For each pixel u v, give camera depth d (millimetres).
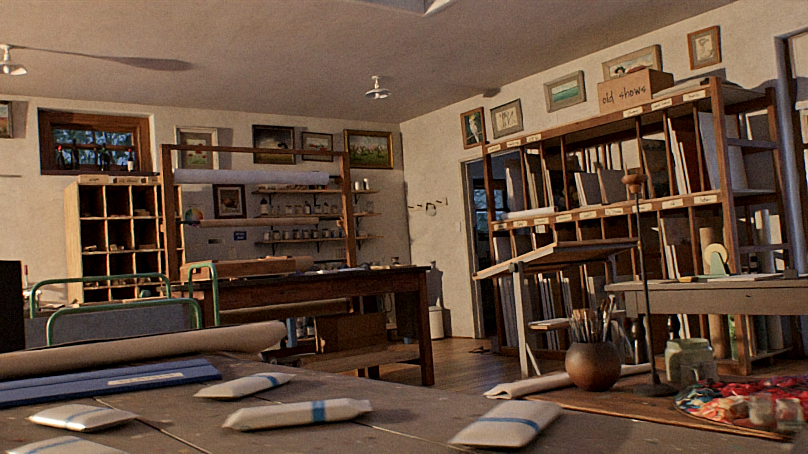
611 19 5586
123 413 649
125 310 3678
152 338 1206
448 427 541
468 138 7897
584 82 6573
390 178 8814
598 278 5551
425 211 8599
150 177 6507
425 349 5088
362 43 5699
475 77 7018
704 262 4771
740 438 449
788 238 5039
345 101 7594
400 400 665
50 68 5715
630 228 5215
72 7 4526
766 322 5016
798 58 5076
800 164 5150
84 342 1214
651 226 6035
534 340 6036
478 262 8063
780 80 5158
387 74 6667
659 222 5016
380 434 536
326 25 5218
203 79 6366
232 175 5334
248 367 1000
